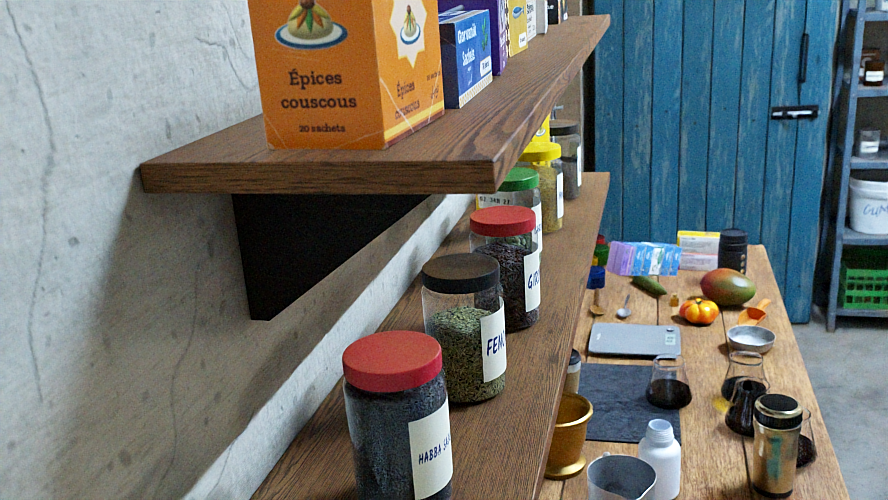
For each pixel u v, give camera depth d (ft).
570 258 4.129
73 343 1.673
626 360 6.579
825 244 13.669
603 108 12.536
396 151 1.797
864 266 13.749
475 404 2.829
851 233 12.715
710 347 6.697
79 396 1.694
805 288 13.158
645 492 4.223
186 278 2.072
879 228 12.565
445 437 2.233
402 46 1.884
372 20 1.726
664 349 6.588
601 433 5.579
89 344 1.721
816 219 12.770
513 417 2.733
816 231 12.833
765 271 8.163
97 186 1.735
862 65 12.464
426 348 2.210
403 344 2.243
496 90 2.542
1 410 1.492
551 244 4.349
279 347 2.594
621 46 12.206
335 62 1.783
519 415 2.742
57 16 1.610
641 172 12.806
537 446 2.561
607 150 12.744
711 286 7.349
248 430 2.406
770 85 12.195
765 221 12.864
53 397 1.620
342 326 3.115
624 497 4.190
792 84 12.140
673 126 12.520
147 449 1.926
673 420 5.673
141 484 1.906
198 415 2.139
